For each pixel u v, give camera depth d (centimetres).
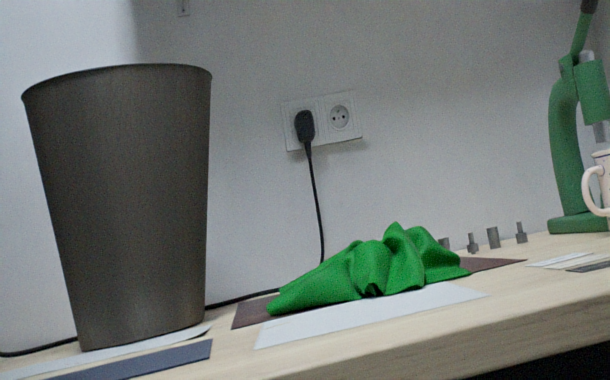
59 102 74.2
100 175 73.0
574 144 100.5
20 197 101.1
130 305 71.7
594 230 87.5
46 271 99.7
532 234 109.5
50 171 74.8
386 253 71.0
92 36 107.2
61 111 74.1
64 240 74.1
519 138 115.5
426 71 115.1
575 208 98.2
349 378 39.4
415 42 115.8
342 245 107.4
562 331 42.0
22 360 79.9
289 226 106.6
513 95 116.9
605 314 42.6
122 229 72.6
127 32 108.2
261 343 51.5
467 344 40.9
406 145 112.1
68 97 74.0
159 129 76.3
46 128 74.8
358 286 67.0
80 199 72.9
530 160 115.1
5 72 104.1
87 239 72.5
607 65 118.7
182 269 75.8
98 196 72.8
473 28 118.0
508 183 113.7
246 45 110.9
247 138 108.1
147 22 109.0
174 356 53.9
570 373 44.4
